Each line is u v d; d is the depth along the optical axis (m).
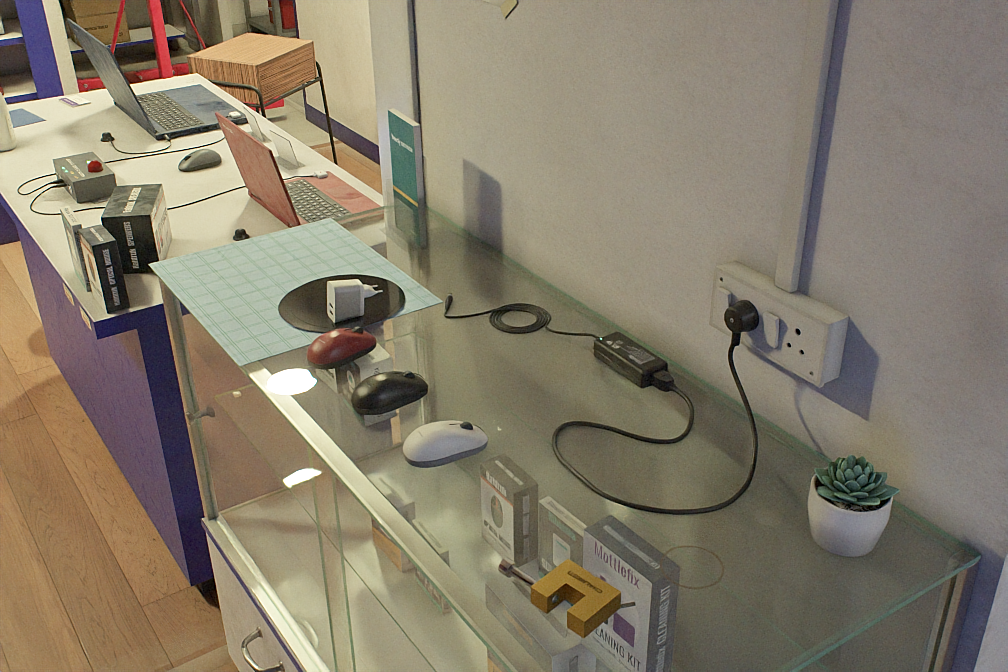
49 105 2.993
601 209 1.527
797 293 1.246
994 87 0.975
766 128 1.219
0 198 2.461
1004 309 1.032
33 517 2.702
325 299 1.647
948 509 1.160
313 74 4.076
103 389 2.614
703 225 1.355
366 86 4.689
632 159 1.436
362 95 4.749
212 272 1.738
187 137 2.756
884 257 1.132
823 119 1.147
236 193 2.426
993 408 1.075
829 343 1.194
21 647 2.325
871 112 1.093
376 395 1.367
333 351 1.467
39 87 3.926
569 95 1.512
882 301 1.152
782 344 1.249
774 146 1.216
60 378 3.272
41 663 2.285
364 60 4.632
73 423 3.061
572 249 1.618
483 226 1.824
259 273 1.733
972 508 1.133
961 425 1.113
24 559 2.568
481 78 1.693
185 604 2.428
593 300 1.611
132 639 2.339
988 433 1.089
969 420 1.103
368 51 4.575
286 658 1.777
